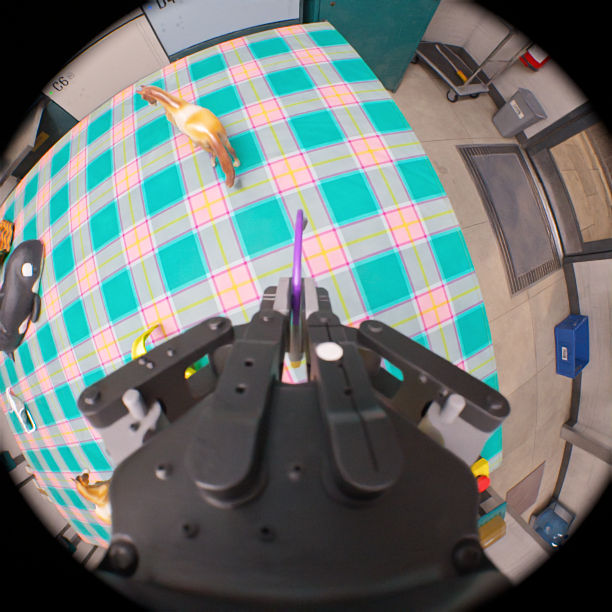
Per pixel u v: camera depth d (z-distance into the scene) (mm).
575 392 1302
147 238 377
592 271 1002
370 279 398
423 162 394
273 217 387
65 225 362
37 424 372
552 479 1408
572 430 1224
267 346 66
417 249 400
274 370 65
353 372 59
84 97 458
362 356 85
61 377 375
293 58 371
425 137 1197
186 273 384
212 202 381
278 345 74
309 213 389
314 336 80
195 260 384
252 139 378
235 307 390
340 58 376
